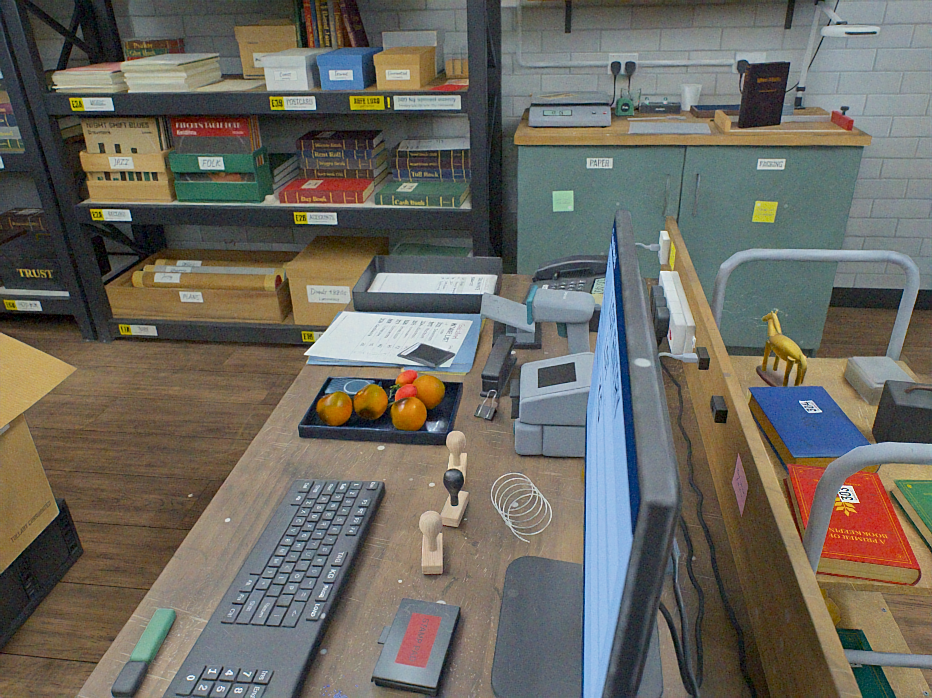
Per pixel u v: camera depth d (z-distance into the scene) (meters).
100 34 3.118
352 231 3.477
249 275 3.191
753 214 2.587
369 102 2.568
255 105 2.627
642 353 0.534
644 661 0.549
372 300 1.606
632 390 0.496
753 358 1.552
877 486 1.112
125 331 3.160
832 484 0.882
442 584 0.892
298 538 0.944
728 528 0.951
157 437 2.513
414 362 1.385
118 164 2.869
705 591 0.871
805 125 2.526
